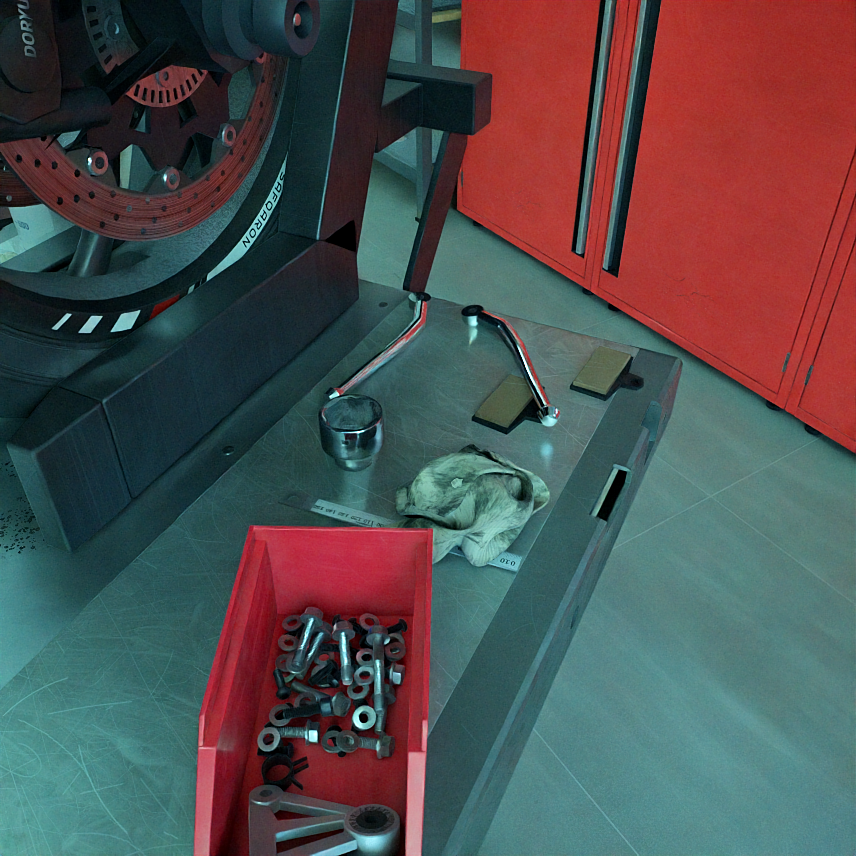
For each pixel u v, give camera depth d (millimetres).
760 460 1694
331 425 631
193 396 628
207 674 489
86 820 421
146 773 441
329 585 503
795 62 1476
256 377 698
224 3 495
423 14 2210
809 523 1552
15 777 439
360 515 590
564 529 583
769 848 1086
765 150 1587
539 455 644
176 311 633
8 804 428
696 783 1155
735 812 1123
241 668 426
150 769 442
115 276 649
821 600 1409
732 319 1795
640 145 1848
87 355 592
